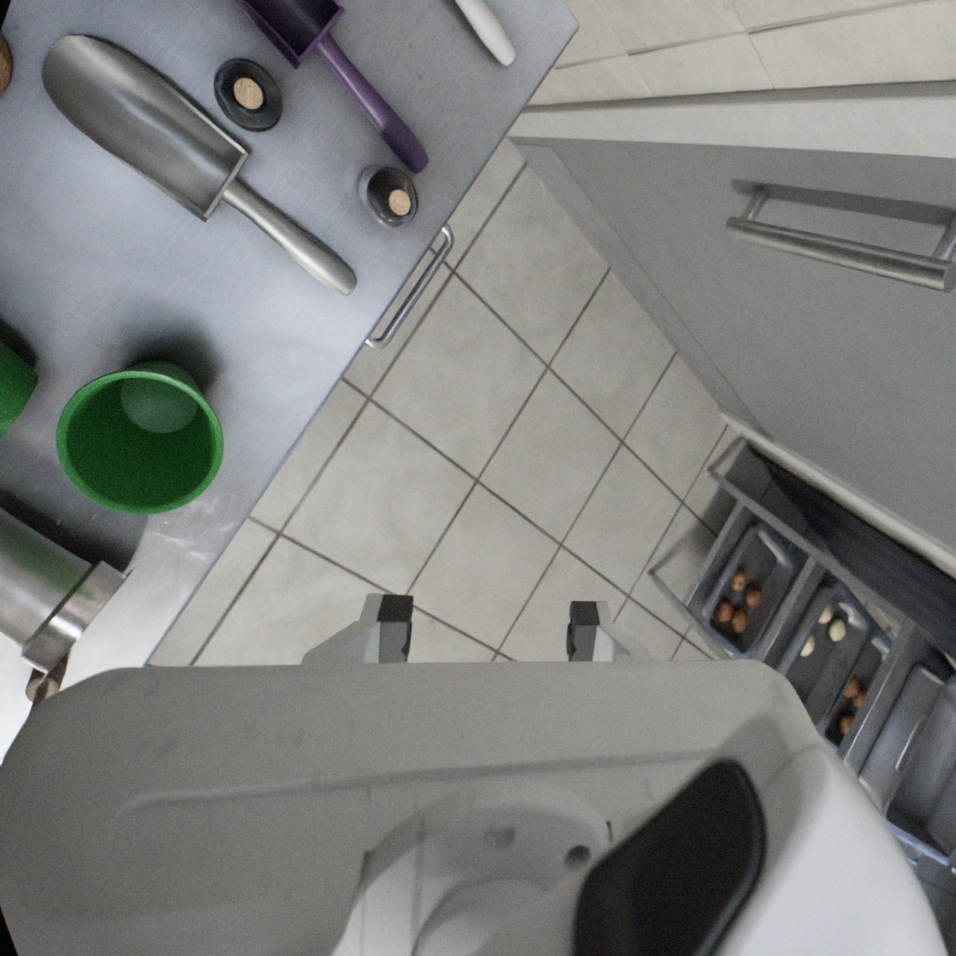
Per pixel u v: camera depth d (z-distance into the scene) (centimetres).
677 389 190.4
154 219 47.4
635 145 94.0
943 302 67.4
